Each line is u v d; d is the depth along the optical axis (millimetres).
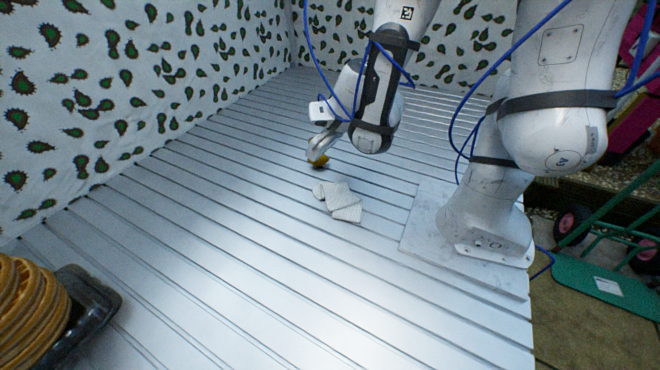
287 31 1390
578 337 1093
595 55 280
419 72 1228
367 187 754
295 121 1049
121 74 762
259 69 1284
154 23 799
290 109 1127
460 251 564
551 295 1224
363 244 613
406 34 367
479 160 466
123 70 763
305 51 1452
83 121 715
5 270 370
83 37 662
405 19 363
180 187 781
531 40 306
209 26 969
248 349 461
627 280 1257
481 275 532
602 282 1251
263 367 441
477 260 557
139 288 552
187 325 494
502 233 515
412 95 1187
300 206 709
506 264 541
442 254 570
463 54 1092
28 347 389
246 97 1231
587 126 286
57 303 431
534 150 317
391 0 361
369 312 501
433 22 1067
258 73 1287
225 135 1003
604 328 1115
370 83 425
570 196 1498
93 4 660
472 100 1132
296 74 1427
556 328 1121
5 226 639
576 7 262
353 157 861
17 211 650
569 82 293
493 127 448
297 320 494
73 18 635
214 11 969
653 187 1560
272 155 885
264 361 447
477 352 447
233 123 1054
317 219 673
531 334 464
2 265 375
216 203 743
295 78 1385
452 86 1199
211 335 480
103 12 682
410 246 588
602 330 1110
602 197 1408
